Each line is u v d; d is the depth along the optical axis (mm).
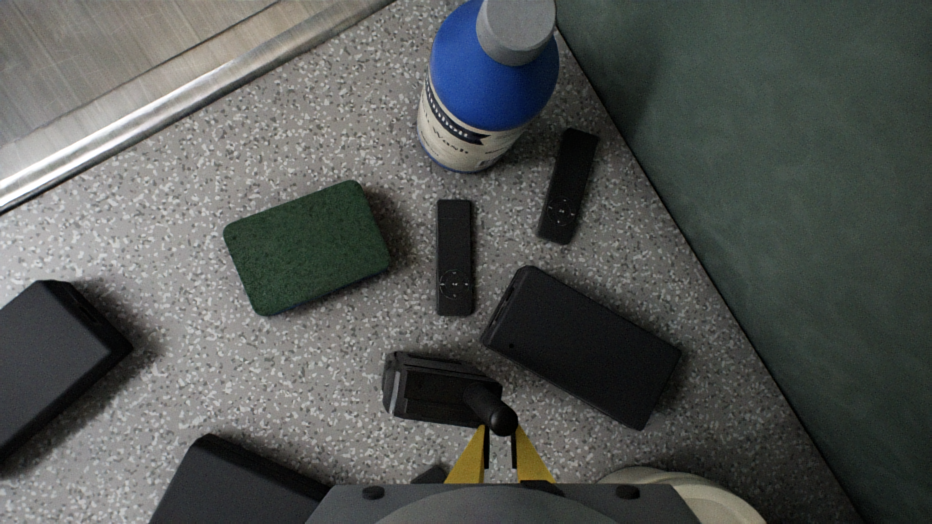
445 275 460
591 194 485
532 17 290
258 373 450
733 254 449
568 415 476
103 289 440
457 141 388
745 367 494
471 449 250
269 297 422
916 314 332
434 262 469
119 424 438
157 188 447
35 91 602
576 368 439
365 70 468
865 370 394
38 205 438
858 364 396
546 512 104
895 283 332
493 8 288
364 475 456
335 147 463
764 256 418
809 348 433
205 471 407
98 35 610
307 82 463
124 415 439
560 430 475
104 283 441
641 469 464
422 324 466
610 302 484
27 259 436
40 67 603
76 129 440
